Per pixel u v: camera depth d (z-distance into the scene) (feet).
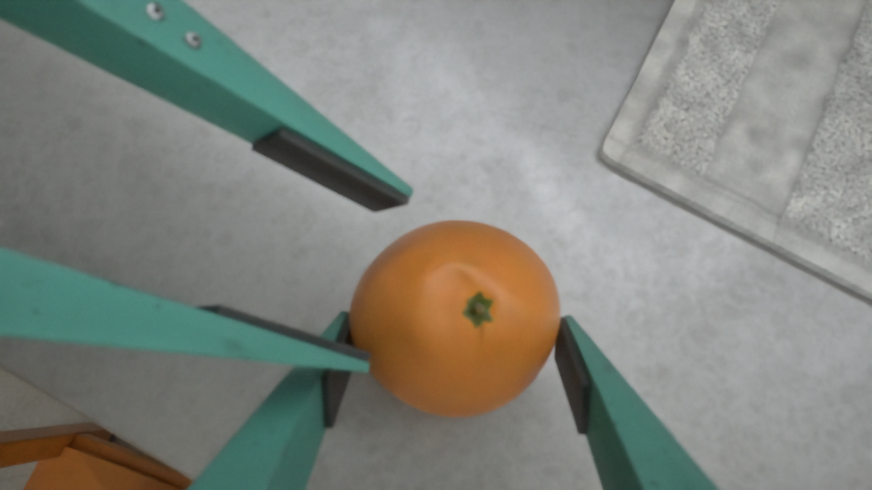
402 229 0.573
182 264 0.548
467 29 0.642
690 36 0.644
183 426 0.509
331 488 0.503
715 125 0.615
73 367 0.516
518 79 0.629
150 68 0.316
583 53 0.644
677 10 0.652
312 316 0.543
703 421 0.541
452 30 0.640
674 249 0.587
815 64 0.644
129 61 0.314
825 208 0.597
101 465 2.569
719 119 0.617
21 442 2.254
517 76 0.630
